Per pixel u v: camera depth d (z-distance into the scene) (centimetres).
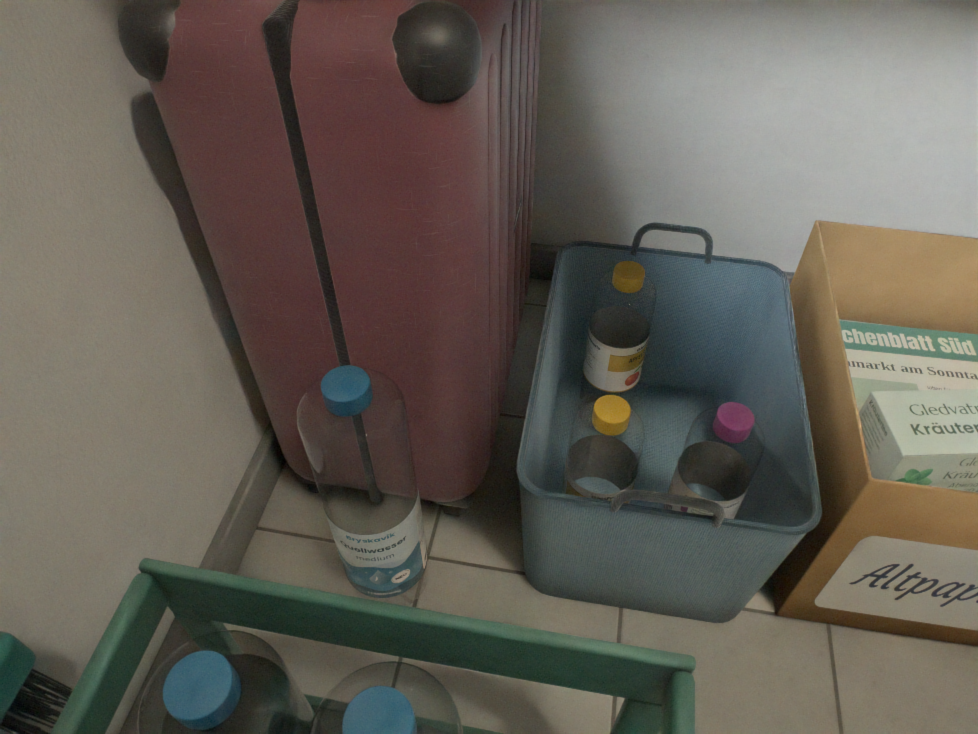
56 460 47.3
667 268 78.7
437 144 43.2
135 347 54.4
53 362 45.9
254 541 76.5
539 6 63.8
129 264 52.3
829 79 78.0
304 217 48.3
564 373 91.4
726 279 78.2
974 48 72.8
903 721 63.7
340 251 50.0
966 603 62.8
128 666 37.6
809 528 54.6
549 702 65.3
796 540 56.0
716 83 80.7
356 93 40.9
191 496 65.5
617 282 71.0
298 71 40.6
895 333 79.1
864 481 53.7
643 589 66.7
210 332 65.2
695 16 75.9
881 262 76.7
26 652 36.9
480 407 64.4
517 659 38.6
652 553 60.9
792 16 74.1
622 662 36.4
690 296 80.7
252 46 40.3
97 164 47.5
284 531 77.3
